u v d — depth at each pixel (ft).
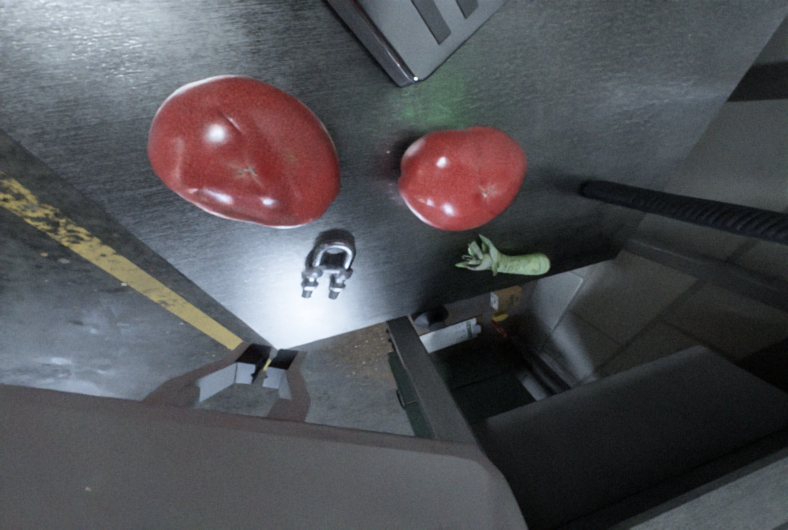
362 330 4.440
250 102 0.318
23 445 0.201
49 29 0.326
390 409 8.298
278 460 0.234
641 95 0.623
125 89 0.381
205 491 0.201
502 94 0.533
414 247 0.781
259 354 0.391
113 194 0.471
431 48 0.376
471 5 0.353
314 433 0.268
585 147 0.689
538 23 0.463
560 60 0.517
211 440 0.237
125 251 2.361
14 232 2.018
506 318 3.598
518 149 0.478
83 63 0.353
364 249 0.732
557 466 0.895
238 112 0.315
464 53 0.464
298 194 0.403
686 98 0.666
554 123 0.613
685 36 0.551
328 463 0.242
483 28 0.446
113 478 0.195
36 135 0.390
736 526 0.588
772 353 1.344
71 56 0.346
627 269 2.139
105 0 0.322
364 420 8.380
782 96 0.716
